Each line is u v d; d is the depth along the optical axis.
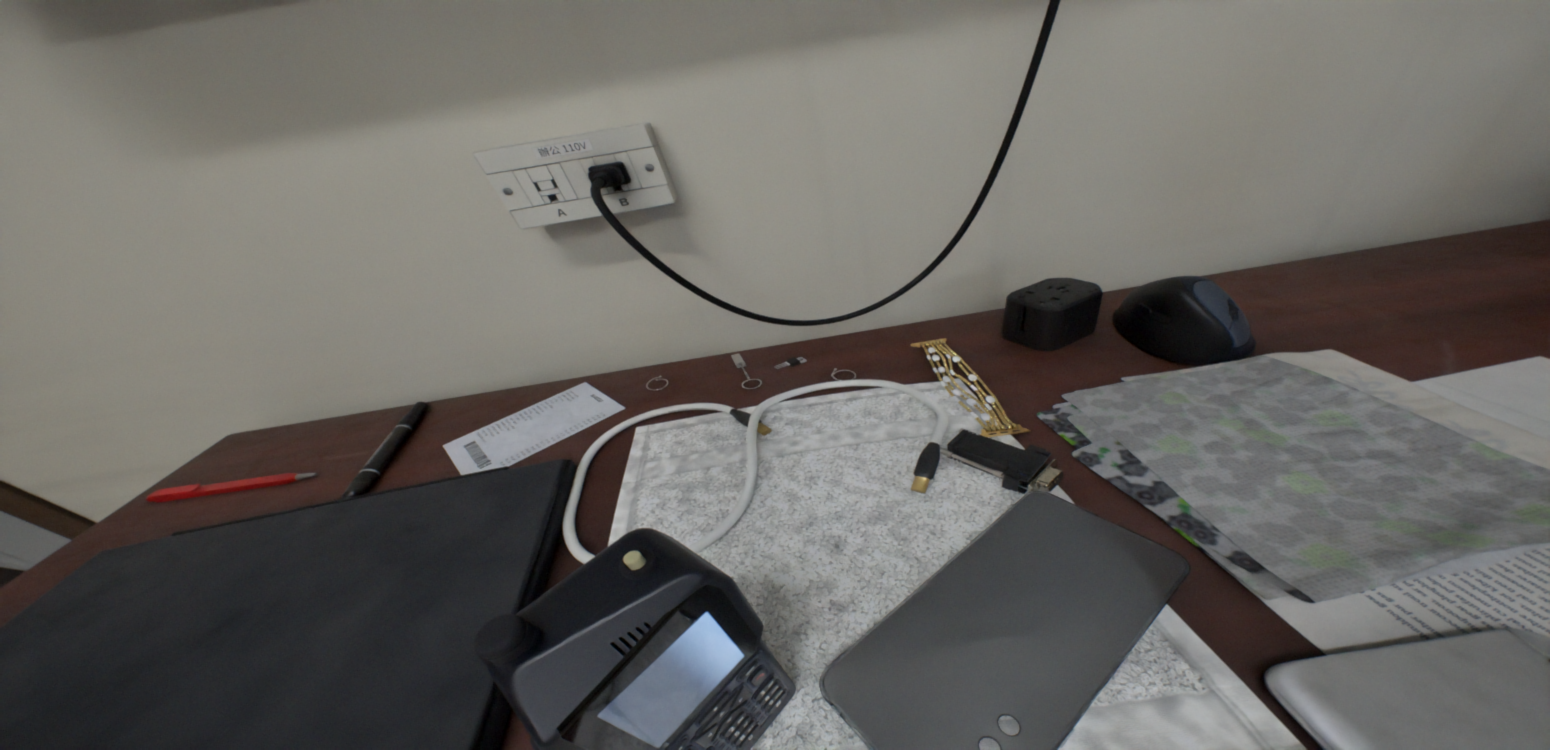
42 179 0.355
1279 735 0.164
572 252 0.431
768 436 0.349
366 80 0.335
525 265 0.435
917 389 0.372
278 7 0.306
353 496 0.353
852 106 0.375
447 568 0.264
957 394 0.355
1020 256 0.479
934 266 0.395
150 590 0.283
